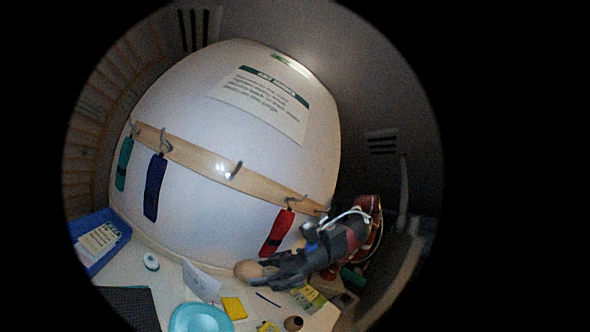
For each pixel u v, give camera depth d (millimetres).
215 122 281
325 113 475
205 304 55
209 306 53
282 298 186
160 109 197
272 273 366
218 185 296
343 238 120
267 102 328
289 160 372
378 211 187
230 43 220
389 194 804
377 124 355
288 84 370
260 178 320
